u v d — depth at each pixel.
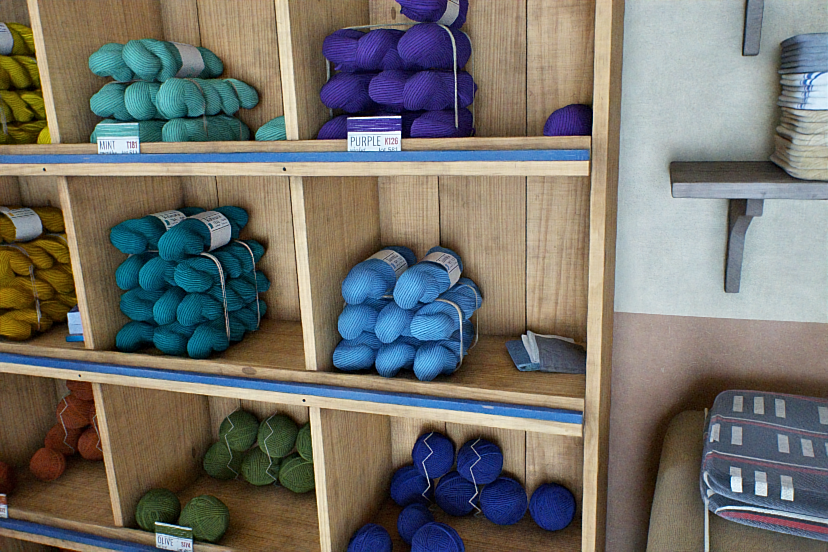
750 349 1.358
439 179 1.447
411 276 1.197
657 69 1.281
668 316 1.389
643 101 1.302
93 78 1.369
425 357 1.235
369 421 1.506
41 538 1.545
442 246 1.482
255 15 1.480
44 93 1.283
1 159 1.308
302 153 1.117
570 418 1.091
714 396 1.402
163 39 1.556
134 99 1.275
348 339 1.286
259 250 1.539
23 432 1.839
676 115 1.291
